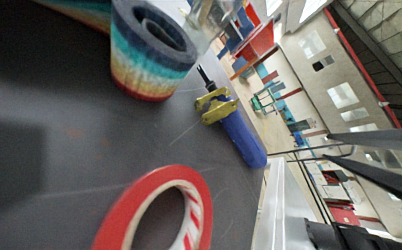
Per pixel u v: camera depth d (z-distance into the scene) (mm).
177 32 77
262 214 249
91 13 62
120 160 61
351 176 11642
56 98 53
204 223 63
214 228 85
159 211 64
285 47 11193
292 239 207
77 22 74
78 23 74
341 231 254
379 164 10621
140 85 70
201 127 125
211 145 124
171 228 65
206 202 69
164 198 69
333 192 8416
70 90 58
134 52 52
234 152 155
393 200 10355
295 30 11389
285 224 212
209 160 112
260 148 152
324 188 8705
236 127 144
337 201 8660
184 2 286
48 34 61
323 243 263
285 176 360
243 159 166
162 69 62
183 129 104
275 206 255
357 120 10405
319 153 12841
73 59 64
